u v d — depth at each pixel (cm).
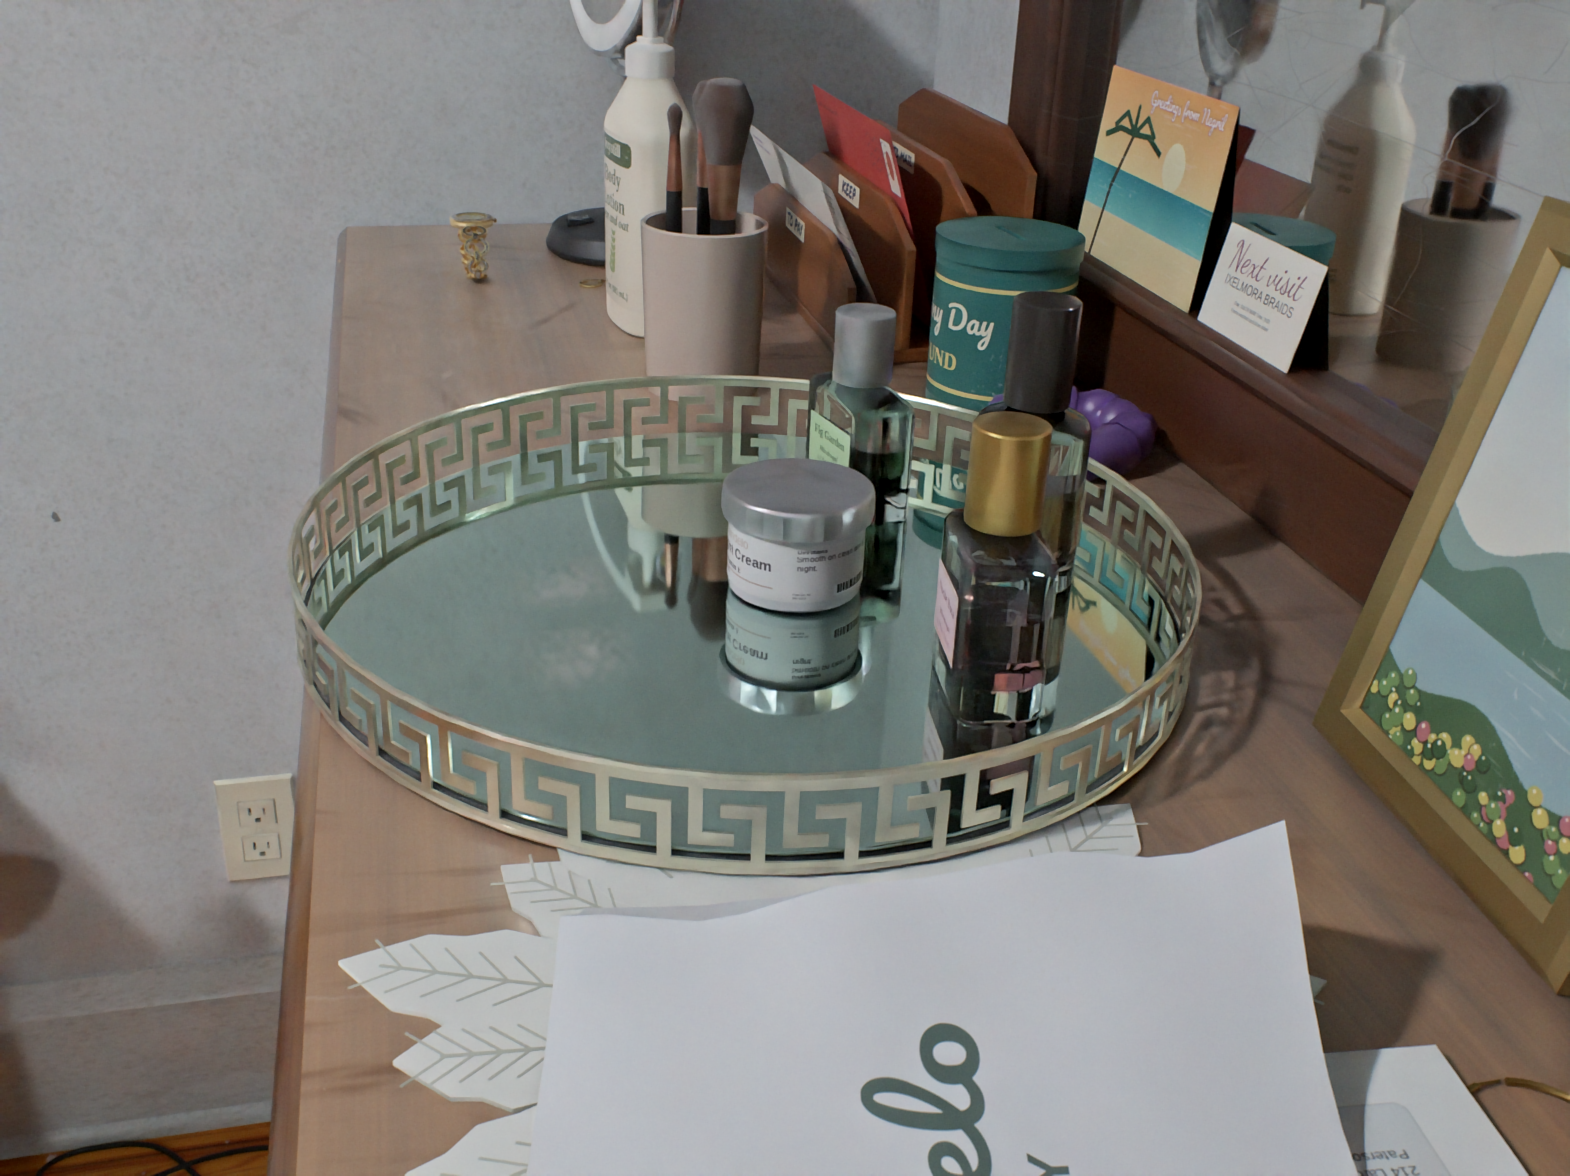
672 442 79.8
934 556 68.2
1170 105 83.0
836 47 128.2
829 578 62.1
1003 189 96.1
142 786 142.5
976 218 89.0
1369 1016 43.4
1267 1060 38.6
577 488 73.7
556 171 127.2
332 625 60.1
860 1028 38.6
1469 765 49.5
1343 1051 42.1
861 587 65.1
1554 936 44.3
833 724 54.8
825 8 126.6
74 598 133.2
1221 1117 37.7
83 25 114.4
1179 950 39.9
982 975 39.7
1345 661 55.6
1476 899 47.5
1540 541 47.9
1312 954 45.7
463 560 65.9
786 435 81.4
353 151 122.8
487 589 63.5
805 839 47.2
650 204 94.1
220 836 146.7
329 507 65.9
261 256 124.6
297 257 125.3
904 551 68.6
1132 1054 38.4
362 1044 40.8
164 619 136.0
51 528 130.1
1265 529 74.4
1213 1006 39.1
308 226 124.4
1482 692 49.4
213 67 117.7
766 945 40.2
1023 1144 37.1
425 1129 38.3
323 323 128.1
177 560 133.9
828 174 108.1
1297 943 39.9
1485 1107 40.4
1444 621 51.7
